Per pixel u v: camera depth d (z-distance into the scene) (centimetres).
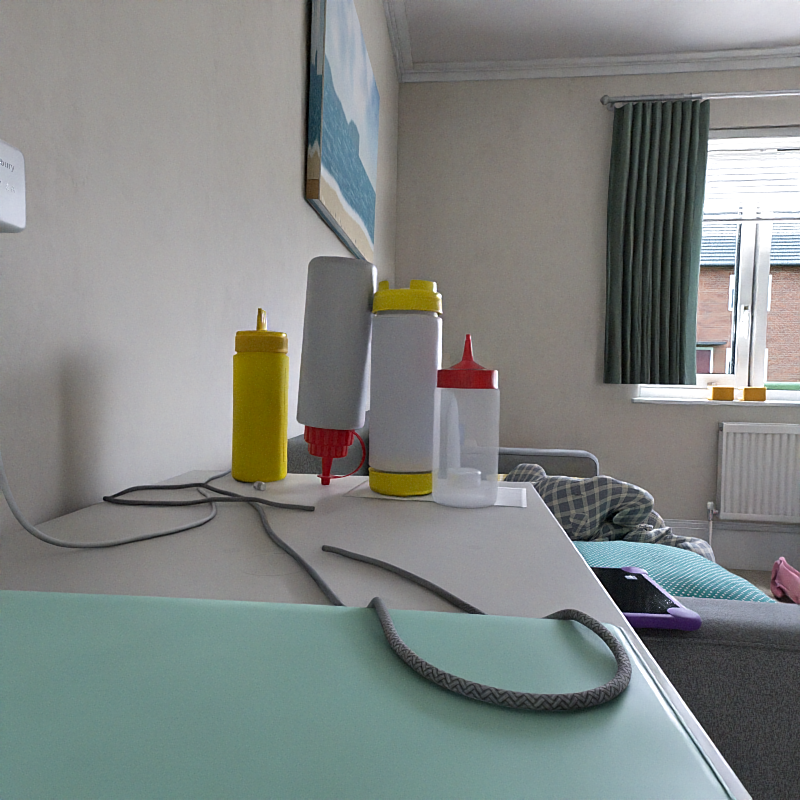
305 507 51.5
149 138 65.3
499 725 16.0
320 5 127.0
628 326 288.8
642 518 144.6
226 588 32.7
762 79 290.4
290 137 117.7
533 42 279.4
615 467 303.0
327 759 14.3
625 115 288.0
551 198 301.4
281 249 113.3
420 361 57.5
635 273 288.5
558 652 20.5
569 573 36.5
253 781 13.6
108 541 40.1
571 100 298.9
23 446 47.5
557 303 302.9
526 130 301.4
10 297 45.8
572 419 304.1
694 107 284.3
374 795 13.2
